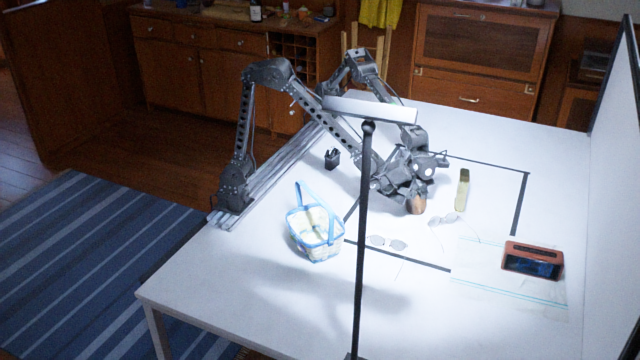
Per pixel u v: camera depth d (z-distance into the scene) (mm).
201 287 1541
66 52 3537
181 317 1492
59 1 3388
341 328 1411
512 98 3047
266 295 1515
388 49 3409
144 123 4112
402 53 3578
